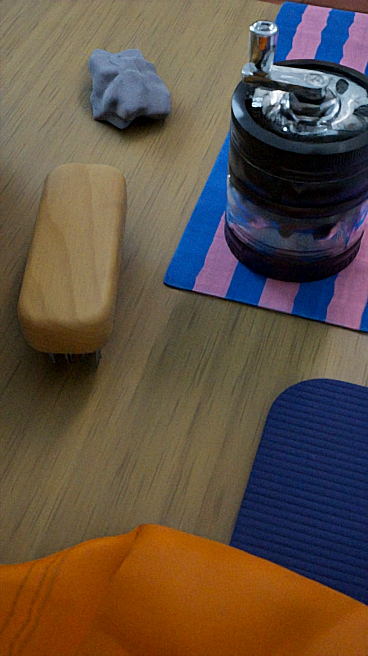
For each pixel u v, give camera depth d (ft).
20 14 1.675
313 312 1.174
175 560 0.847
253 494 0.983
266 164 1.064
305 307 1.180
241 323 1.168
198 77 1.538
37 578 0.901
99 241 1.112
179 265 1.233
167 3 1.700
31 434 1.054
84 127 1.445
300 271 1.187
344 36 1.579
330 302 1.186
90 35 1.626
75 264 1.086
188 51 1.591
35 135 1.432
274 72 1.073
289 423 1.046
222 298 1.195
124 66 1.451
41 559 0.924
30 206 1.319
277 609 0.828
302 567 0.927
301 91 1.061
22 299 1.050
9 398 1.089
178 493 1.001
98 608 0.831
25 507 0.990
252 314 1.178
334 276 1.216
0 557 0.951
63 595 0.896
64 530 0.972
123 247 1.262
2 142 1.420
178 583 0.832
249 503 0.976
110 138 1.426
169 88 1.517
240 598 0.830
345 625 0.825
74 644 0.875
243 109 1.079
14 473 1.019
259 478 0.997
